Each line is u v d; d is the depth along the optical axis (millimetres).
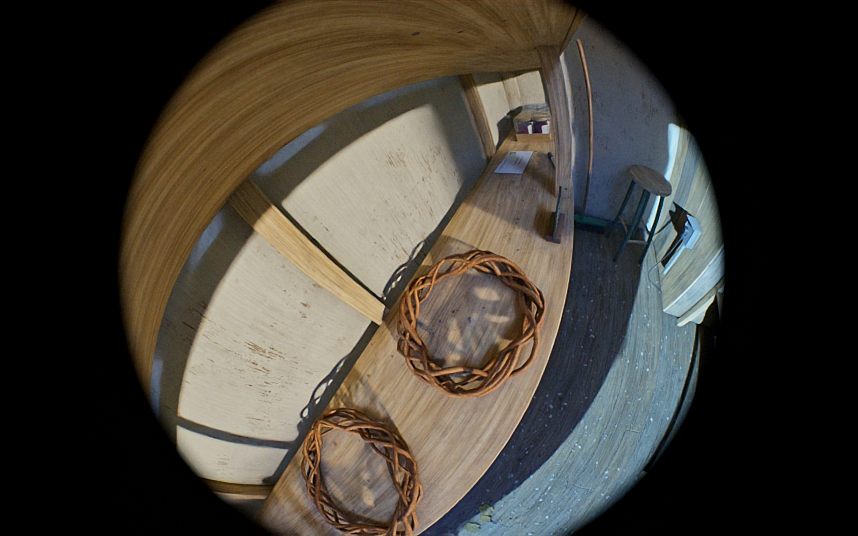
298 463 199
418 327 317
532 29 51
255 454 163
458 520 341
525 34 66
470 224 420
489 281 309
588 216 1114
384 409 243
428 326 310
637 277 662
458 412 201
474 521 312
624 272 741
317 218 254
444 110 399
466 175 553
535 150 514
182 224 53
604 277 819
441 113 394
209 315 140
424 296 339
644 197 437
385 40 54
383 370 291
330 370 325
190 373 99
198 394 102
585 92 443
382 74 122
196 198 55
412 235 428
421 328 313
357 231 317
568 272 244
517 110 786
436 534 285
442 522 351
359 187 296
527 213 360
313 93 81
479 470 135
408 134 339
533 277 272
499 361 194
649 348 423
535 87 624
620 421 331
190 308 114
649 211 609
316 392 302
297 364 265
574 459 356
